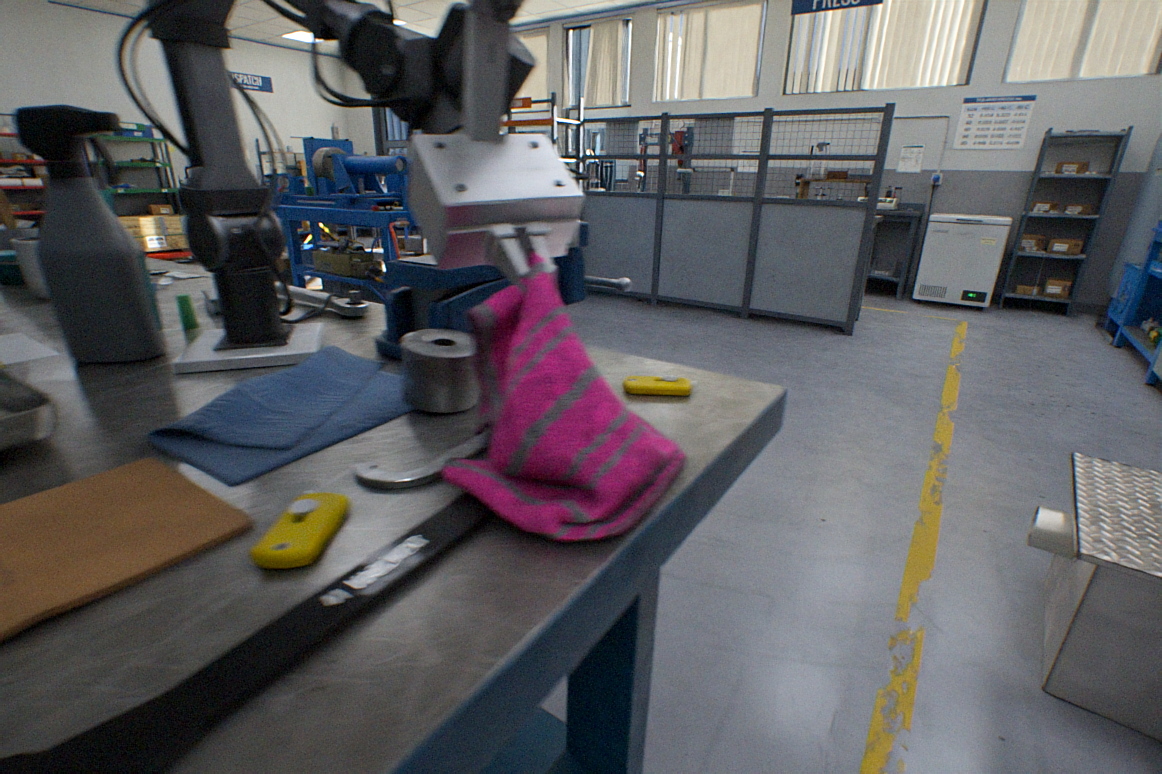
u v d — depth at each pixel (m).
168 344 0.712
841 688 1.304
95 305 0.611
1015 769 1.123
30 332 0.756
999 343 4.255
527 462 0.346
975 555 1.784
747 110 6.589
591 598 0.308
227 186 0.605
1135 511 1.292
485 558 0.322
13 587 0.279
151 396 0.544
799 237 4.396
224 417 0.465
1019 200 5.418
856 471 2.305
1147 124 4.784
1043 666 1.359
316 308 0.916
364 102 0.445
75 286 0.602
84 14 7.283
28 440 0.423
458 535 0.331
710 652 1.404
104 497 0.365
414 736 0.217
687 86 6.943
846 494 2.132
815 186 6.417
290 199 3.485
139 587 0.292
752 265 4.649
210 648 0.255
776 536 1.873
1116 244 5.115
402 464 0.425
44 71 7.095
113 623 0.268
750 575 1.685
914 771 1.117
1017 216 5.462
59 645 0.255
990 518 1.987
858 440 2.585
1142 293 4.023
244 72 8.971
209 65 0.575
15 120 0.557
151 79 8.009
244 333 0.650
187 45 0.555
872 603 1.574
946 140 5.606
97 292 0.607
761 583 1.651
